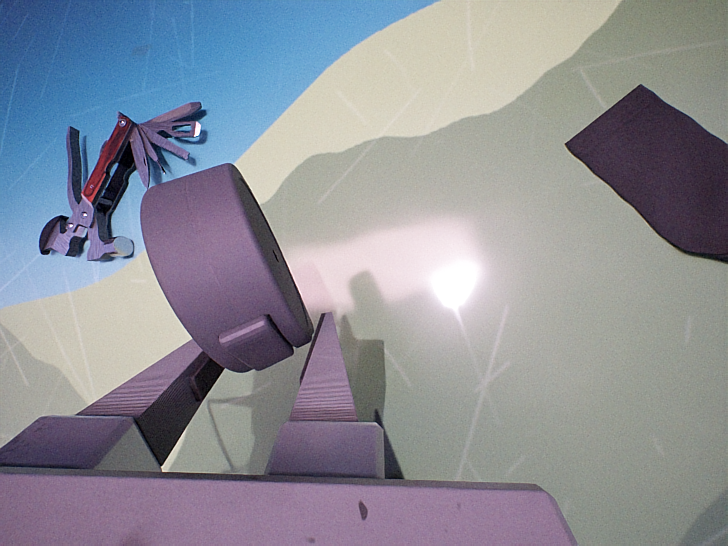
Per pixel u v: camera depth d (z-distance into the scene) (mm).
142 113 302
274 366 247
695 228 211
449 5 265
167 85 302
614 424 205
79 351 277
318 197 261
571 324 217
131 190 292
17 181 316
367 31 275
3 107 333
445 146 249
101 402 63
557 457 207
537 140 238
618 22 240
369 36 274
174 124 278
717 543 188
